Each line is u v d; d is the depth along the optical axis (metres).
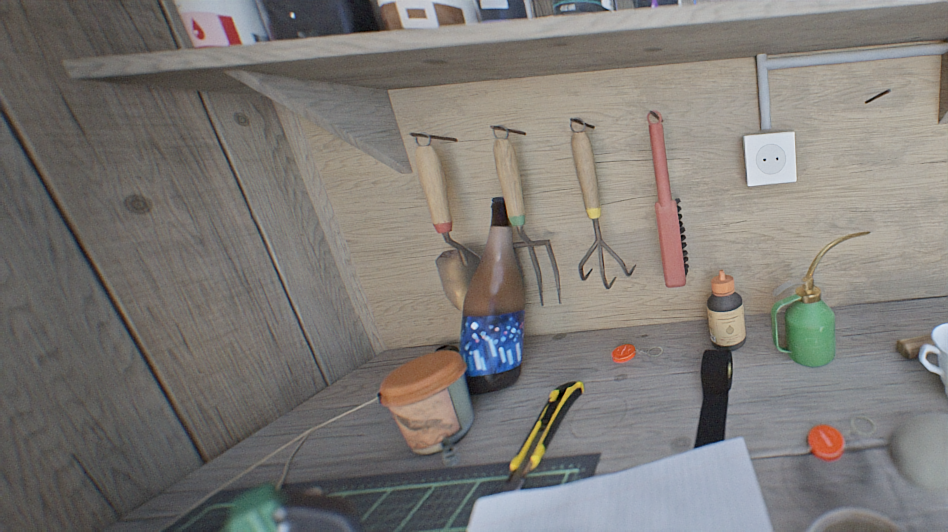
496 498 0.340
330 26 0.427
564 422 0.450
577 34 0.376
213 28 0.415
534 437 0.417
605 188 0.609
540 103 0.572
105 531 0.361
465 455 0.414
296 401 0.560
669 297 0.663
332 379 0.612
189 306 0.461
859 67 0.574
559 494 0.352
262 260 0.536
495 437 0.436
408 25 0.419
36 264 0.362
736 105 0.582
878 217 0.637
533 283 0.648
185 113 0.473
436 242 0.624
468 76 0.520
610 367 0.554
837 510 0.289
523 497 0.345
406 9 0.415
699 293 0.663
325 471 0.409
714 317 0.554
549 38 0.380
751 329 0.624
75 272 0.383
